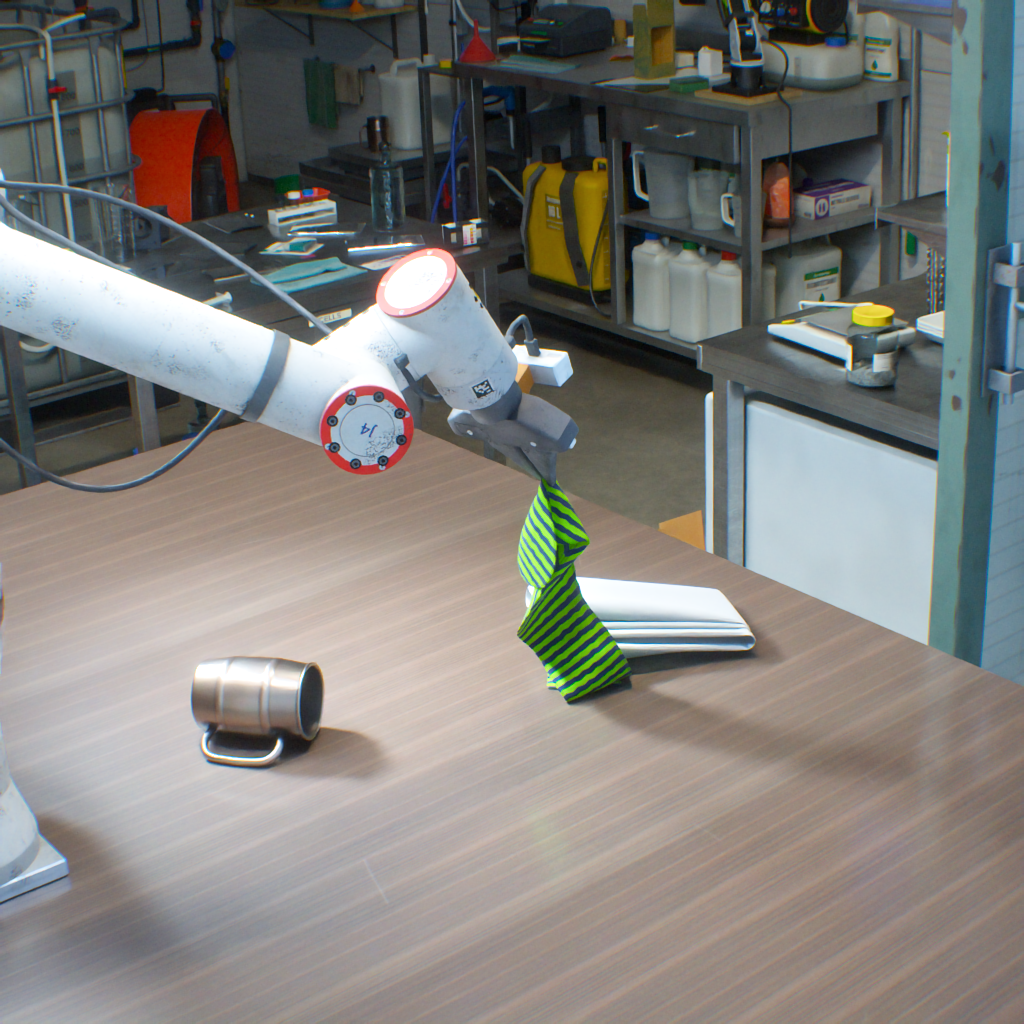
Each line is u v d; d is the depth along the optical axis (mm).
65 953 1523
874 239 5293
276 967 1498
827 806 1687
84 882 1623
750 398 2852
